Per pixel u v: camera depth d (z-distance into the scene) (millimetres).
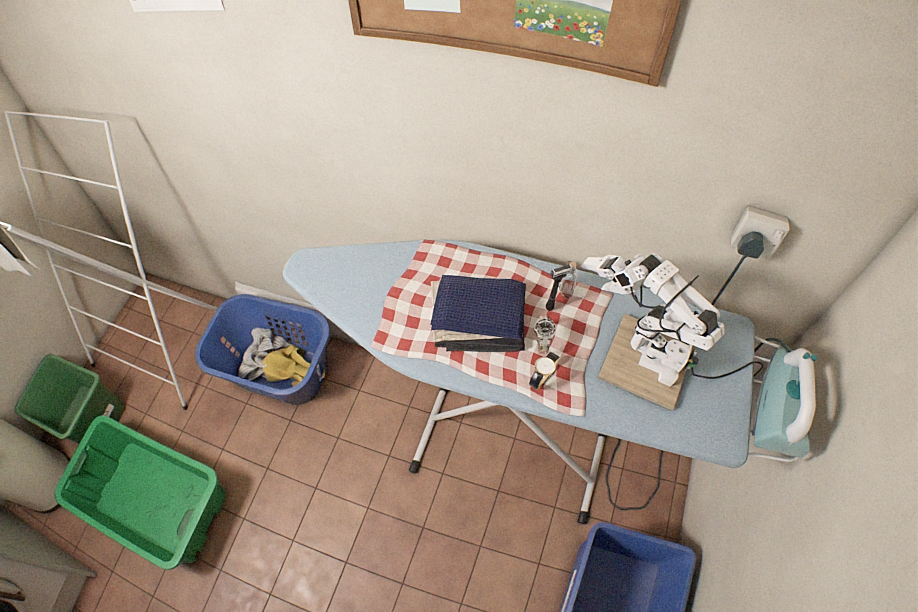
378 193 1266
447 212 1246
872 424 775
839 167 772
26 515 1628
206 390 1931
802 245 945
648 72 769
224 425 1855
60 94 1290
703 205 965
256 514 1680
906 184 733
